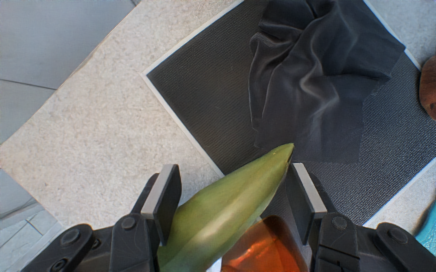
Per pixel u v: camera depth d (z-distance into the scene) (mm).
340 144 234
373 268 62
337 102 234
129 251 57
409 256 56
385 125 238
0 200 402
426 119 240
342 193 233
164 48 236
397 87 241
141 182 229
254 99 226
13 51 216
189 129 230
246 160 231
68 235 60
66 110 229
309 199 81
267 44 219
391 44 242
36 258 55
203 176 232
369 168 235
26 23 206
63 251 57
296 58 220
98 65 233
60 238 61
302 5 225
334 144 233
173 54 233
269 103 222
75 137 228
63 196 224
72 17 239
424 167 237
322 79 222
